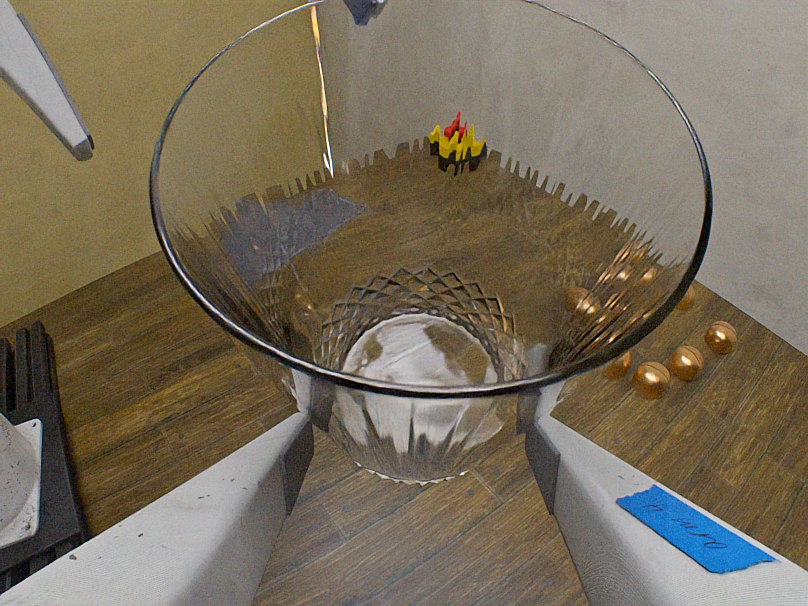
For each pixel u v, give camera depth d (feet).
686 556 0.184
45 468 1.120
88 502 1.202
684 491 1.199
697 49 1.671
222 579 0.221
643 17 1.797
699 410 1.407
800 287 1.715
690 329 1.687
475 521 1.198
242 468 0.313
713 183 1.908
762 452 1.253
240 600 0.240
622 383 1.518
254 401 1.516
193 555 0.202
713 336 1.585
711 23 1.563
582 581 0.268
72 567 0.170
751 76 1.535
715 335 1.578
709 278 2.132
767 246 1.792
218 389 1.553
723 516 1.117
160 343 1.718
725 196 1.883
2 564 0.904
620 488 0.268
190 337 1.741
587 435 1.379
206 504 0.255
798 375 1.467
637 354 1.610
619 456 1.314
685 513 0.222
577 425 1.409
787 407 1.367
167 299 1.912
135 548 0.196
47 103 0.263
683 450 1.303
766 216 1.742
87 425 1.421
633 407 1.442
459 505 1.236
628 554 0.208
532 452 0.418
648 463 1.285
